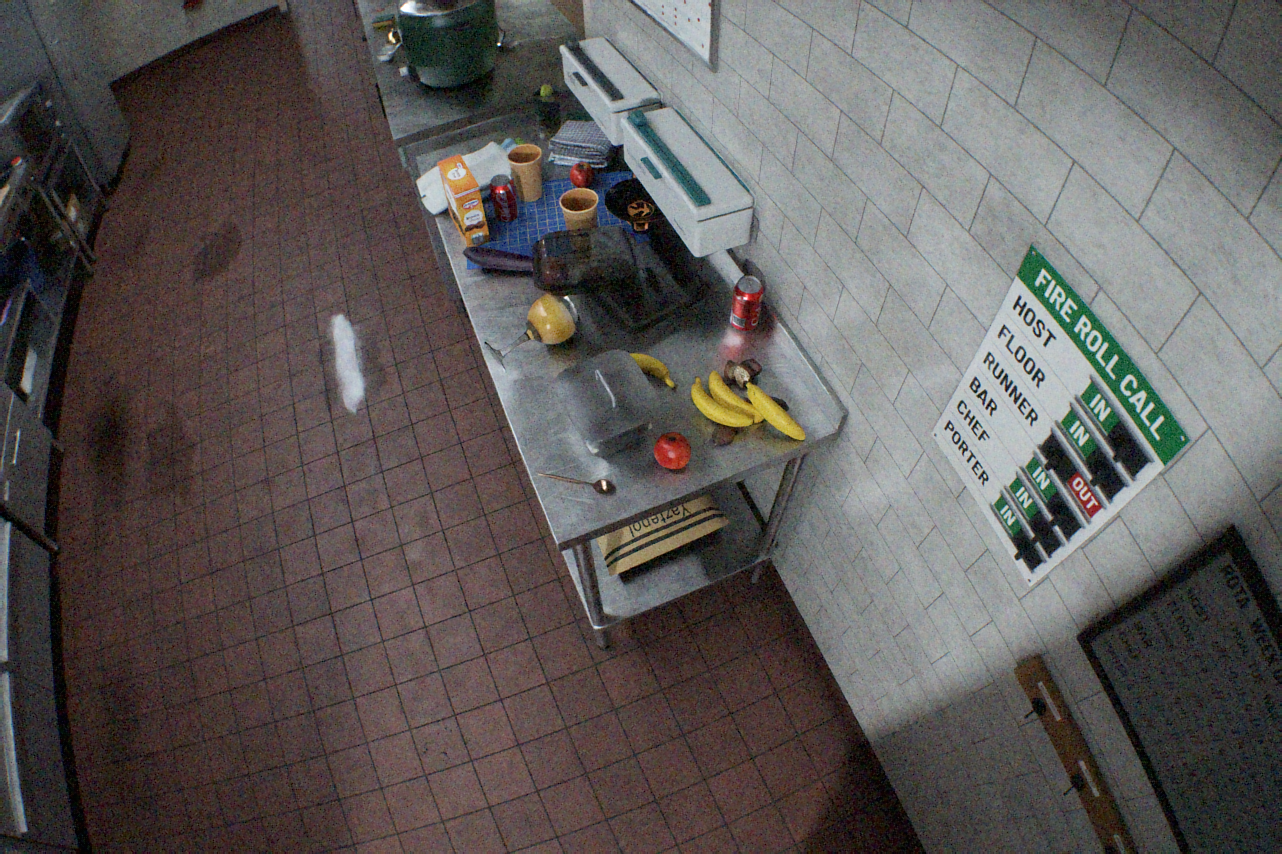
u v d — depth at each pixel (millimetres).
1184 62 411
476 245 1669
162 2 4225
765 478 1877
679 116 1527
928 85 772
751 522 1966
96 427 2492
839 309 1216
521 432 1376
